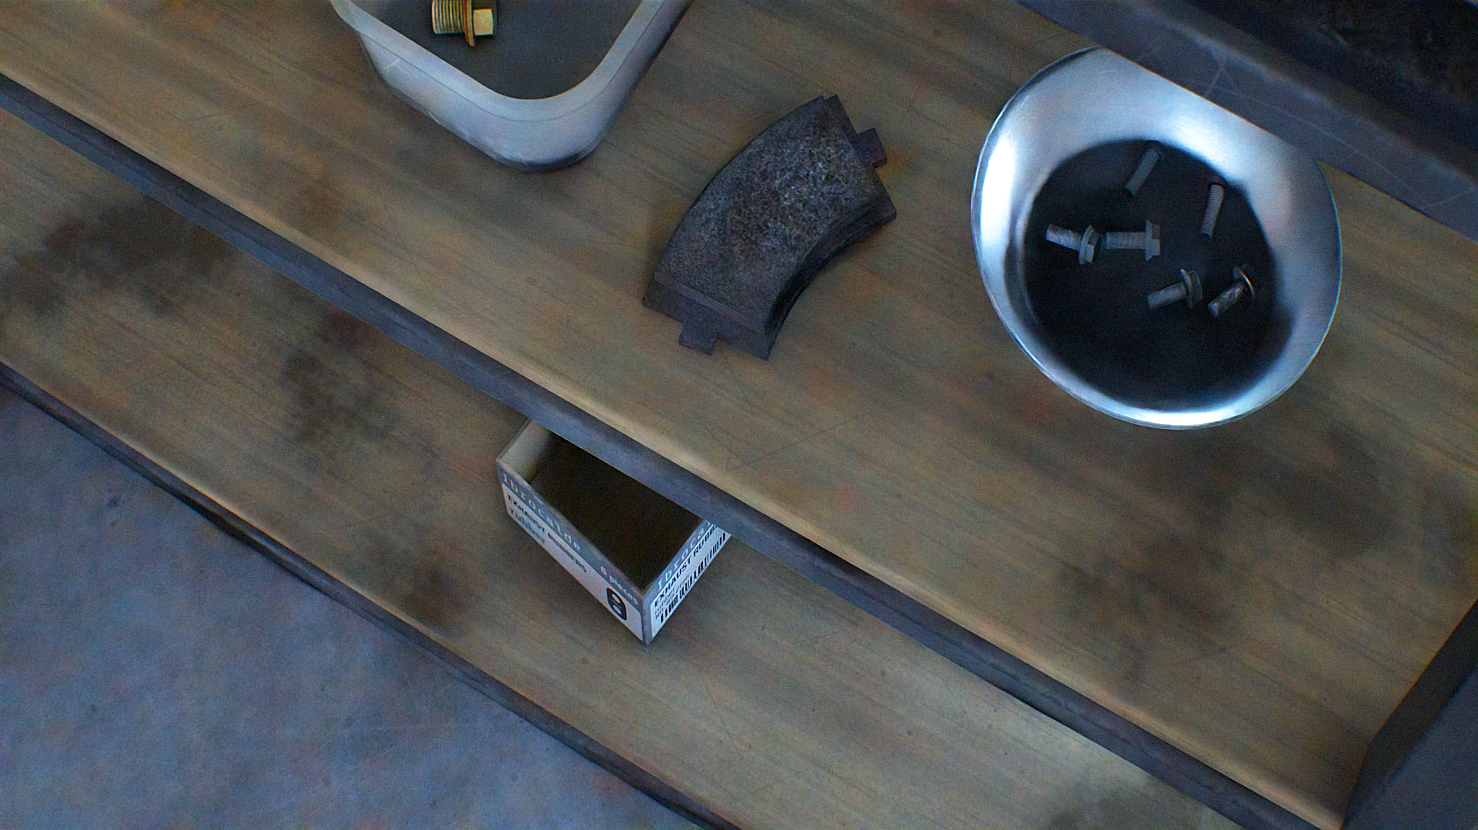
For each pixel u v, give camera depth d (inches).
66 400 45.13
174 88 31.84
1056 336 29.34
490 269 30.41
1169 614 28.08
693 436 29.24
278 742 46.55
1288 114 16.85
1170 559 28.44
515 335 29.93
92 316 45.95
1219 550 28.50
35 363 45.41
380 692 47.11
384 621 43.36
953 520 28.69
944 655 28.92
